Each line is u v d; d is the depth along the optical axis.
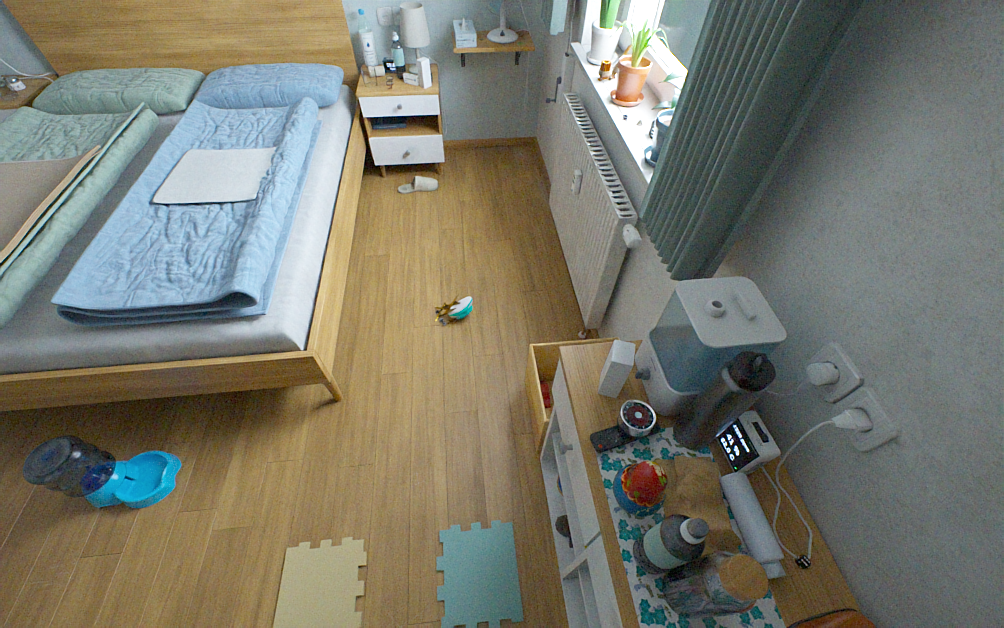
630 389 0.928
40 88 2.294
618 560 0.723
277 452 1.643
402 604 1.347
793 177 0.757
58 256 1.528
